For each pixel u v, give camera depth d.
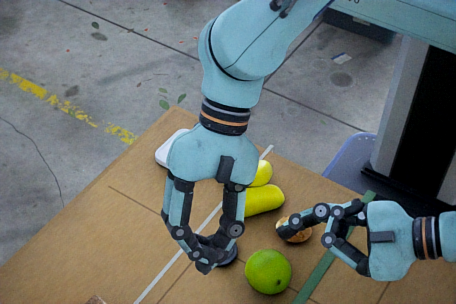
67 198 2.103
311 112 2.415
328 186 1.124
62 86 2.470
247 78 0.733
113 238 1.036
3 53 2.594
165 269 0.999
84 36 2.684
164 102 2.425
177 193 0.773
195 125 0.859
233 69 0.719
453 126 1.599
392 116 1.686
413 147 1.713
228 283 0.987
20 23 2.733
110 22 2.759
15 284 0.973
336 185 1.127
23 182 2.143
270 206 1.066
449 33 1.108
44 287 0.971
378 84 2.535
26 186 2.132
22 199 2.094
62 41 2.657
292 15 0.714
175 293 0.972
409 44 1.520
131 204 1.084
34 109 2.380
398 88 1.618
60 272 0.990
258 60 0.723
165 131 1.202
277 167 1.150
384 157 1.794
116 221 1.059
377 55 2.659
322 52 2.660
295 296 0.975
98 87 2.472
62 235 1.037
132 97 2.440
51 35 2.683
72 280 0.981
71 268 0.996
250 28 0.712
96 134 2.303
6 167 2.185
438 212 1.776
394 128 1.708
